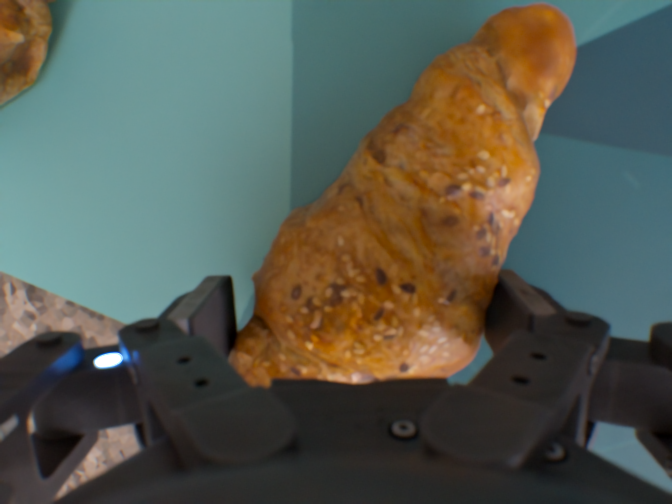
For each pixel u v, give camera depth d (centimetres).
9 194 18.4
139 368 8.5
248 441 5.7
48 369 9.3
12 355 9.8
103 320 19.0
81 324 19.1
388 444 6.9
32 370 9.2
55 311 19.2
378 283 11.9
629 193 15.2
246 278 17.4
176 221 17.6
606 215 15.3
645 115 14.8
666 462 9.4
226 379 7.6
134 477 6.4
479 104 12.1
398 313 12.0
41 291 19.2
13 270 18.8
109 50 17.1
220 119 16.8
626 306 15.6
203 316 12.3
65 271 18.5
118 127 17.4
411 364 12.6
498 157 12.2
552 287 15.9
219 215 17.3
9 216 18.5
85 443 10.5
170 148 17.2
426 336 12.1
